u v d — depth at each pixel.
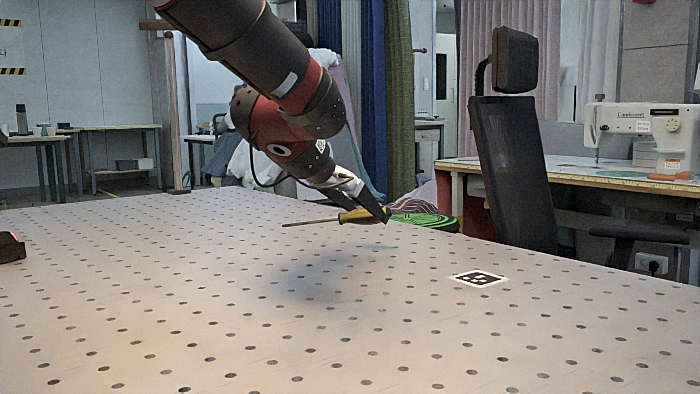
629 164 2.419
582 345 0.687
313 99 0.783
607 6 2.868
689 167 1.993
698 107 1.987
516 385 0.593
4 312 0.833
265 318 0.791
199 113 7.769
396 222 1.407
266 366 0.646
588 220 2.722
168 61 1.861
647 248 2.687
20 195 7.125
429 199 3.288
